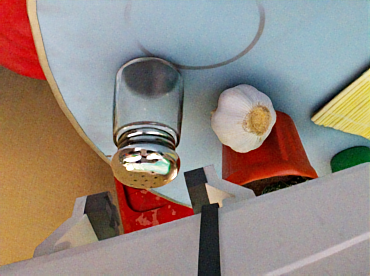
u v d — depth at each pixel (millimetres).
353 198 122
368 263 97
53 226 713
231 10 205
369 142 417
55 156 797
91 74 203
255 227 106
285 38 239
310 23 235
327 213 114
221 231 103
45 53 177
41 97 789
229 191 135
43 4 153
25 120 712
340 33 252
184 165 331
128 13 180
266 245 99
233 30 218
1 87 653
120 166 167
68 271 81
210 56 229
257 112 244
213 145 319
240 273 88
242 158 264
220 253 95
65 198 787
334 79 295
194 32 208
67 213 775
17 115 687
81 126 238
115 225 128
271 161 260
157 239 97
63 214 760
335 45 261
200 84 248
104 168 1011
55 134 819
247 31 223
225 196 137
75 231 109
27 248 613
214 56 230
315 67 274
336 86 304
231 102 236
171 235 99
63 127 861
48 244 97
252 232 104
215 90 258
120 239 96
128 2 174
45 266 80
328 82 296
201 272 77
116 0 170
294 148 285
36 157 725
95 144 260
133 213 749
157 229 102
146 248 93
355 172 137
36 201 685
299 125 337
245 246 98
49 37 170
